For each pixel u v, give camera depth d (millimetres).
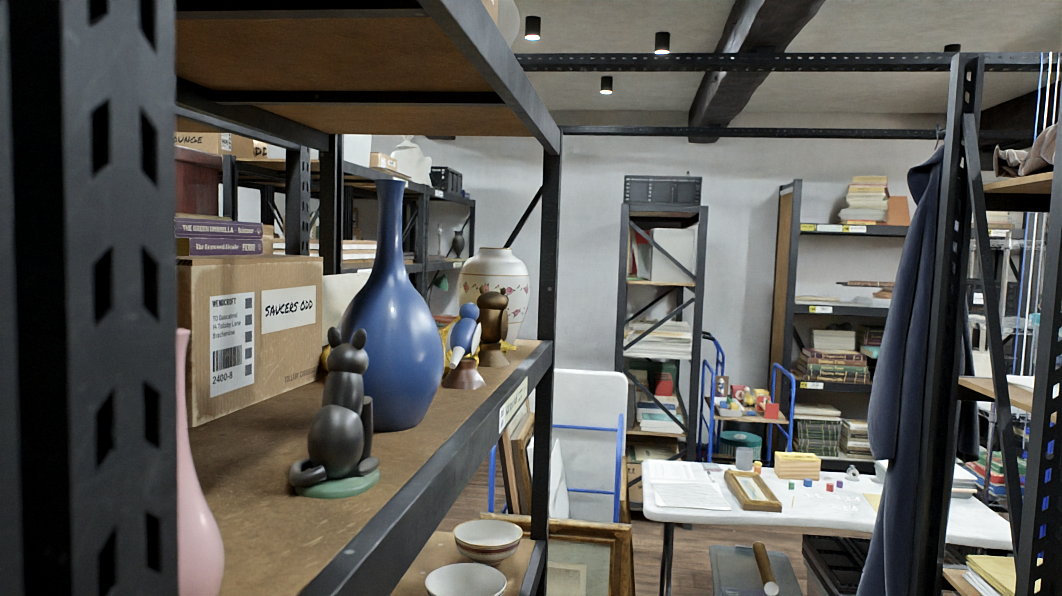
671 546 3220
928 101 5588
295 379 1094
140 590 271
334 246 1802
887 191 5775
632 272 6323
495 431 1015
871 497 3259
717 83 4189
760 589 3923
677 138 6328
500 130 1628
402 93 1238
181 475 421
